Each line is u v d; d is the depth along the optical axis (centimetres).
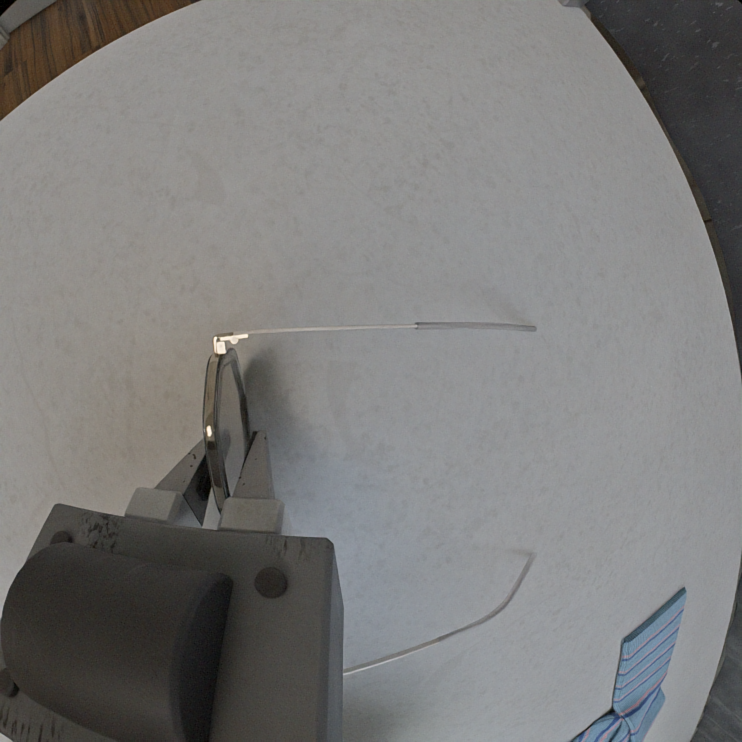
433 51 14.8
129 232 12.8
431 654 17.8
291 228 14.4
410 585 17.0
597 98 17.2
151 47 11.6
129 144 12.3
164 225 13.2
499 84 15.7
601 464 19.0
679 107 16.6
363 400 15.6
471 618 18.1
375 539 16.3
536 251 16.9
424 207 15.5
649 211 18.6
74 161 11.7
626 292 18.4
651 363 19.3
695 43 12.1
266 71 13.3
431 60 14.8
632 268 18.4
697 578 24.4
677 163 19.3
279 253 14.4
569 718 22.6
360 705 17.2
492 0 15.1
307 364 15.0
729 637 31.0
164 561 6.0
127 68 11.5
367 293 15.3
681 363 20.2
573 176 17.1
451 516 17.0
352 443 15.7
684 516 22.1
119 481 13.6
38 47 57.4
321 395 15.3
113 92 11.6
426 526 16.8
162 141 12.7
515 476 17.6
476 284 16.3
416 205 15.4
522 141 16.3
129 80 11.7
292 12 13.0
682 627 25.4
